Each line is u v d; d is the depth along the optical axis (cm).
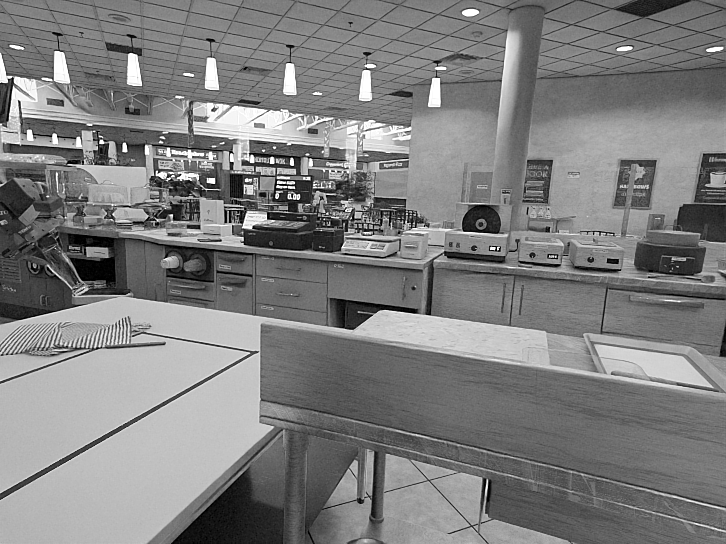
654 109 884.4
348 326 280.5
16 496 81.2
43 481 85.2
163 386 125.5
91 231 351.5
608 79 902.1
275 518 146.9
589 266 248.5
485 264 255.5
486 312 260.0
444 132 1021.8
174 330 173.6
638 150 902.5
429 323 125.4
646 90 884.3
